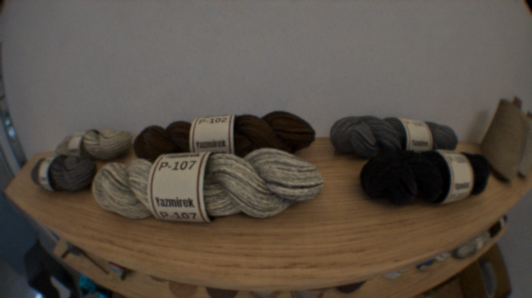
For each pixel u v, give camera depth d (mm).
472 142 273
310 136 219
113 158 263
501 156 142
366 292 335
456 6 119
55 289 676
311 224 162
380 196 160
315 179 147
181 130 210
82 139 236
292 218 169
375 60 216
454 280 457
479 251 285
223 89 253
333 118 273
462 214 135
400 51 201
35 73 183
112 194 138
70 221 149
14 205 519
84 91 238
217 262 135
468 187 123
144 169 148
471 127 251
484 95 199
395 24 179
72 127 282
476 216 124
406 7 158
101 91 243
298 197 148
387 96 245
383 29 187
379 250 131
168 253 139
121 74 230
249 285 120
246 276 125
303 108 267
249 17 195
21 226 976
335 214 169
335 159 240
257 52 223
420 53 195
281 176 144
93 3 146
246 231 160
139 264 126
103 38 189
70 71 209
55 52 175
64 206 167
